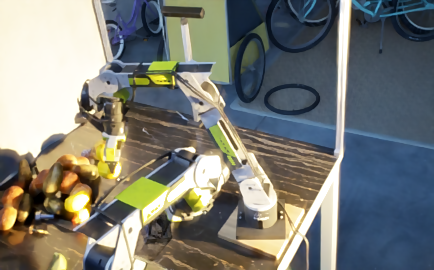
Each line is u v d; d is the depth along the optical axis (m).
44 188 1.440
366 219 2.482
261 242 1.245
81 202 1.394
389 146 2.991
